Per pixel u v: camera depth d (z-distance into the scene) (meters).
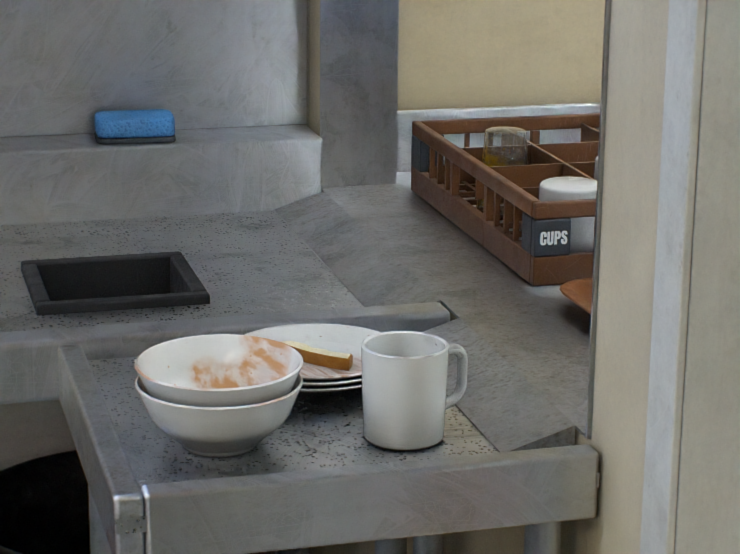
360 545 2.587
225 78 2.667
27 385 1.986
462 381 1.804
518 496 1.687
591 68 2.818
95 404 1.804
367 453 1.743
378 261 2.315
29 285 2.226
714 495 1.556
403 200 2.597
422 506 1.663
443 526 1.674
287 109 2.703
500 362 1.932
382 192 2.641
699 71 1.450
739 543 1.575
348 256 2.363
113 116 2.572
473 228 2.390
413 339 1.794
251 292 2.244
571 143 2.555
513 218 2.250
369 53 2.632
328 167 2.661
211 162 2.592
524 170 2.418
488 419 1.816
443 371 1.745
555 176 2.432
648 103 1.555
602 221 1.667
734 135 1.473
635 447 1.627
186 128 2.671
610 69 1.628
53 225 2.540
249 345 1.807
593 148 2.566
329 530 1.645
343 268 2.327
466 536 2.114
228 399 1.675
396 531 1.663
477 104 2.785
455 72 2.763
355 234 2.434
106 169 2.555
